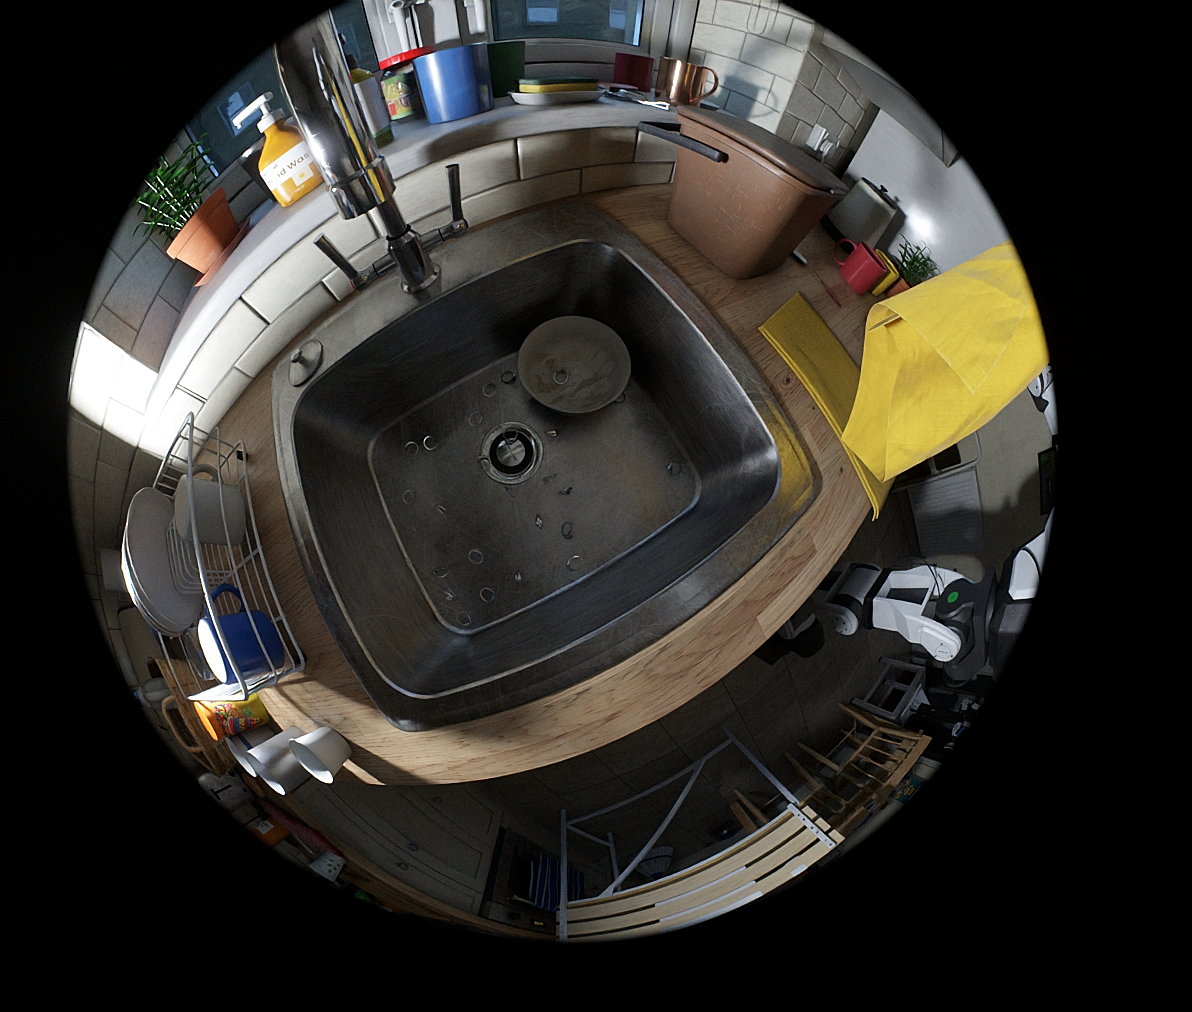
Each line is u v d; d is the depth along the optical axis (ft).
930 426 0.278
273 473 0.831
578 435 1.449
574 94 0.583
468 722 0.639
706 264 1.063
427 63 0.291
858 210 0.906
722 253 0.967
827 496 0.814
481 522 1.349
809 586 0.735
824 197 0.483
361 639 0.703
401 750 0.574
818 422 0.885
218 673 0.260
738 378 0.911
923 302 0.196
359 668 0.659
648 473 1.405
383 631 0.832
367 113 0.379
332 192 0.183
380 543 1.166
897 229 0.956
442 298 1.013
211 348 0.608
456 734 0.620
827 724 2.408
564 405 1.430
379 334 0.971
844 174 1.101
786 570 0.757
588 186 1.164
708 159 0.639
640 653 0.712
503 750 0.609
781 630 2.432
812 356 0.943
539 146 0.833
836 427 0.865
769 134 0.530
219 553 0.653
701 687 0.668
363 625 0.757
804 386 0.922
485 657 0.868
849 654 2.885
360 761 0.520
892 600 0.970
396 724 0.602
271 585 0.651
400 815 0.948
